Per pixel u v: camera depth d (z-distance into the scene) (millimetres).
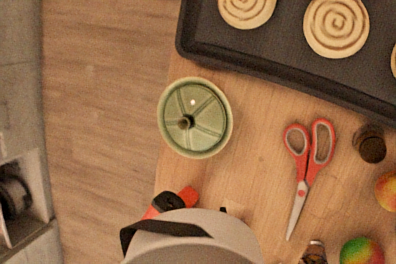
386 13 283
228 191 507
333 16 280
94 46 1238
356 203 447
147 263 104
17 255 1720
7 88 1197
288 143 418
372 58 320
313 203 471
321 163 418
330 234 493
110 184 1716
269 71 366
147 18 1104
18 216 1933
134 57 1227
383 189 370
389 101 343
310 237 509
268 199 492
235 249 115
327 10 279
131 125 1446
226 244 114
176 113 377
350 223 469
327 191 451
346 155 410
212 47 375
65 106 1485
